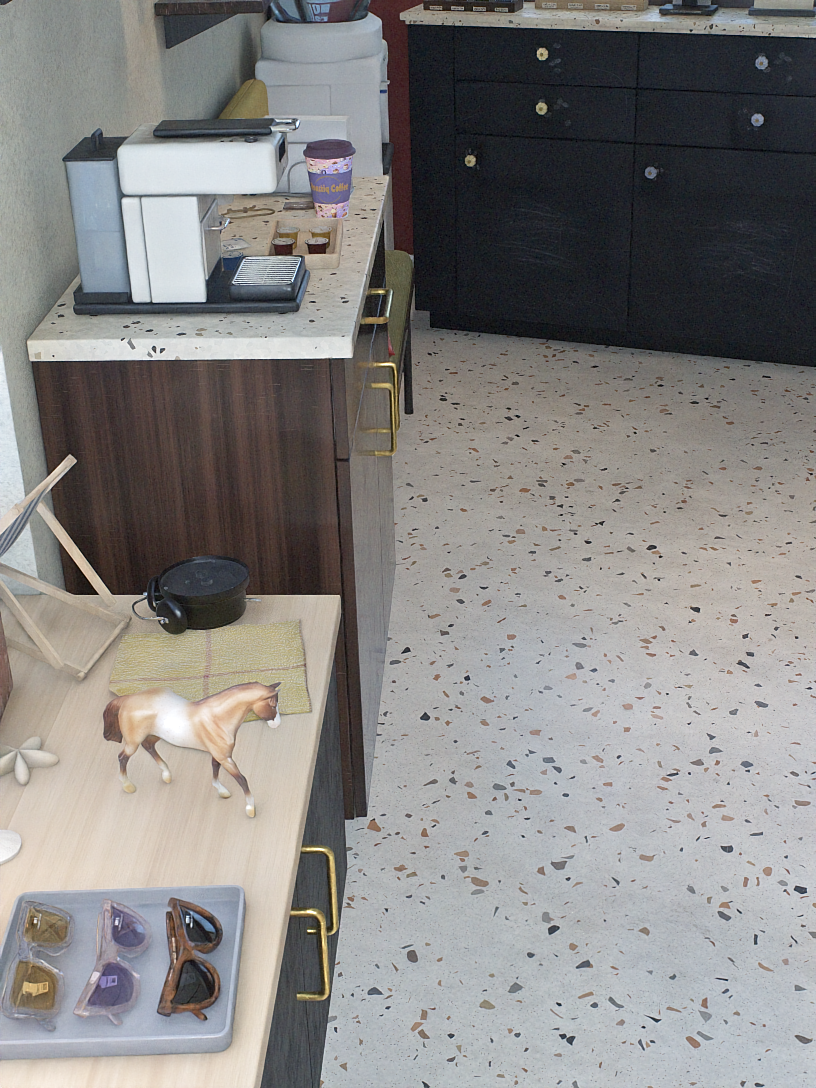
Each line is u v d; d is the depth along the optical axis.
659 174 4.057
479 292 4.399
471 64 4.108
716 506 3.463
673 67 3.920
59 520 2.120
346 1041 2.057
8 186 1.924
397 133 4.750
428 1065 2.015
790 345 4.137
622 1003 2.105
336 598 2.026
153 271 2.024
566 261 4.261
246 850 1.565
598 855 2.388
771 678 2.823
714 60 3.876
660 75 3.941
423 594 3.140
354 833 2.453
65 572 2.159
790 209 3.974
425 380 4.203
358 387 2.203
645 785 2.544
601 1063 2.010
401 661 2.912
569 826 2.454
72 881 1.529
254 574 2.146
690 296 4.177
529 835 2.436
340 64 3.688
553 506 3.486
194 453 2.062
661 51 3.913
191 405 2.030
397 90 4.688
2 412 1.938
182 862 1.551
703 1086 1.970
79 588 2.170
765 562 3.221
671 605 3.072
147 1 2.706
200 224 1.999
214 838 1.584
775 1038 2.040
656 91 3.963
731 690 2.791
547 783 2.557
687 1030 2.057
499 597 3.121
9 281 1.928
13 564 2.041
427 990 2.138
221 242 2.348
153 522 2.115
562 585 3.158
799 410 3.944
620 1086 1.974
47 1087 1.291
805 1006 2.090
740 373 4.185
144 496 2.097
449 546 3.326
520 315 4.385
